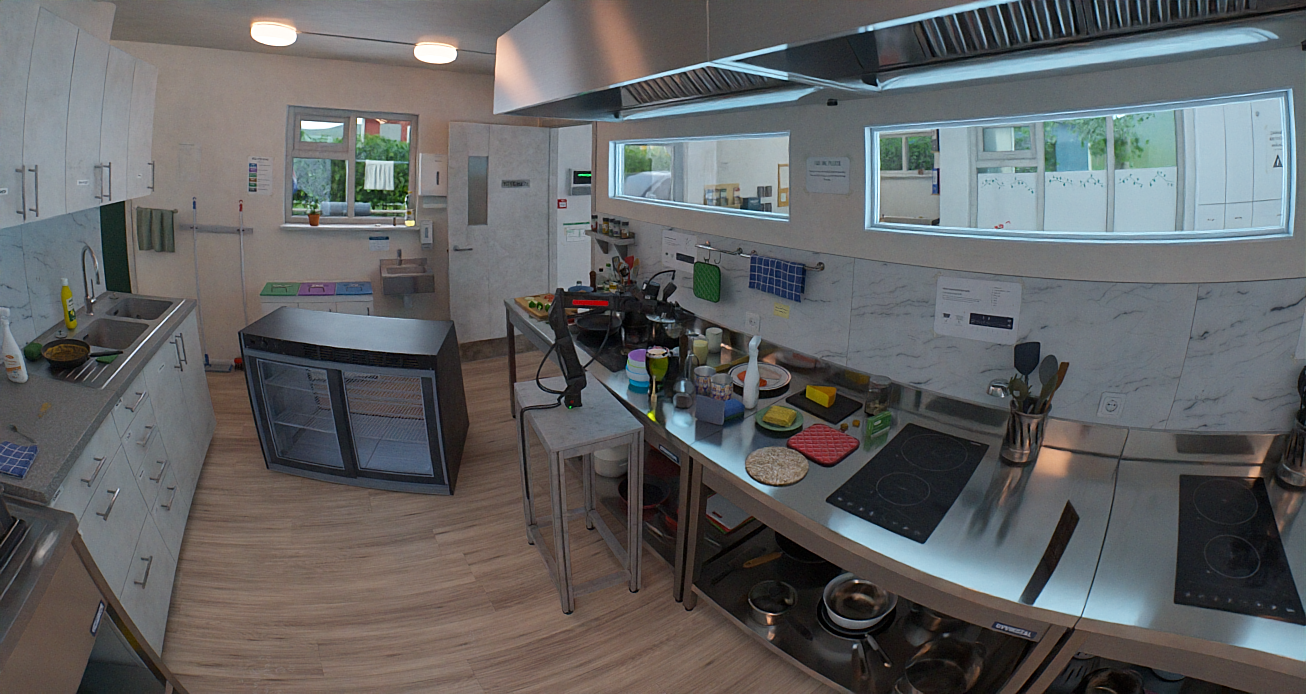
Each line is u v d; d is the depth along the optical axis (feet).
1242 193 4.135
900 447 3.457
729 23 3.218
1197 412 1.511
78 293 3.483
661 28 3.897
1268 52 1.467
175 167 7.799
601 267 10.075
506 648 2.841
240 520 3.507
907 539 2.215
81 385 2.024
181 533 2.417
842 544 2.416
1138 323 2.358
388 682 1.881
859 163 5.250
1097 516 1.529
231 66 8.848
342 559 3.631
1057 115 3.456
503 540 4.815
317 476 5.146
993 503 2.277
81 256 3.497
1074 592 0.984
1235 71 1.800
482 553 4.471
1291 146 1.257
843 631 2.465
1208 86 2.055
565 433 4.110
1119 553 1.041
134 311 4.578
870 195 5.203
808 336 5.520
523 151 12.614
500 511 5.473
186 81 8.112
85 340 2.971
